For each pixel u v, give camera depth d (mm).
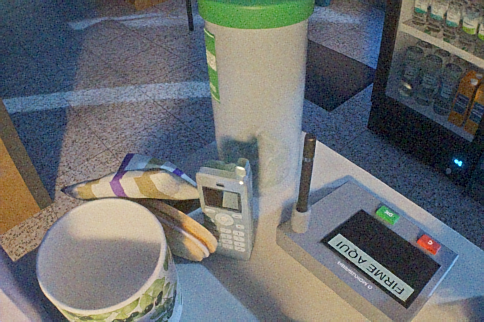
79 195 334
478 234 1452
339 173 506
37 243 1498
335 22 2946
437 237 423
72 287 334
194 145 1918
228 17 321
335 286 372
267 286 392
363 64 2446
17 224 1569
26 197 1542
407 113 1659
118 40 2850
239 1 317
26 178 1499
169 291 300
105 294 378
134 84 2357
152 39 2817
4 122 1308
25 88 2429
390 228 418
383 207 438
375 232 409
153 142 1945
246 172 332
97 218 335
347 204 445
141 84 2352
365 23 2941
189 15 2789
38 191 1574
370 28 2871
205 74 2401
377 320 342
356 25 2908
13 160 1413
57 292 295
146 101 2213
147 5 3320
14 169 1436
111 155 1886
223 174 334
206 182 340
